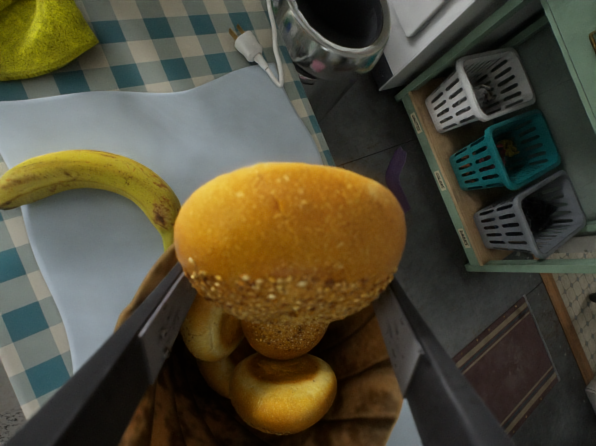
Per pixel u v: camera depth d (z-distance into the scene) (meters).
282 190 0.058
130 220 0.266
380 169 1.509
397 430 0.336
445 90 1.408
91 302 0.245
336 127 1.444
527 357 1.703
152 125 0.286
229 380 0.204
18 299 0.229
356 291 0.070
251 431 0.191
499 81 1.562
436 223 1.600
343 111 1.476
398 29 1.320
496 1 1.089
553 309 1.870
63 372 0.232
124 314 0.123
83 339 0.239
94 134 0.266
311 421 0.163
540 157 1.529
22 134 0.245
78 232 0.249
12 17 0.253
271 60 0.349
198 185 0.292
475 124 1.679
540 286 1.856
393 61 1.404
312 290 0.065
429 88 1.578
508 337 1.669
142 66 0.292
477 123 1.688
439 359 0.066
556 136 1.530
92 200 0.257
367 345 0.195
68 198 0.250
